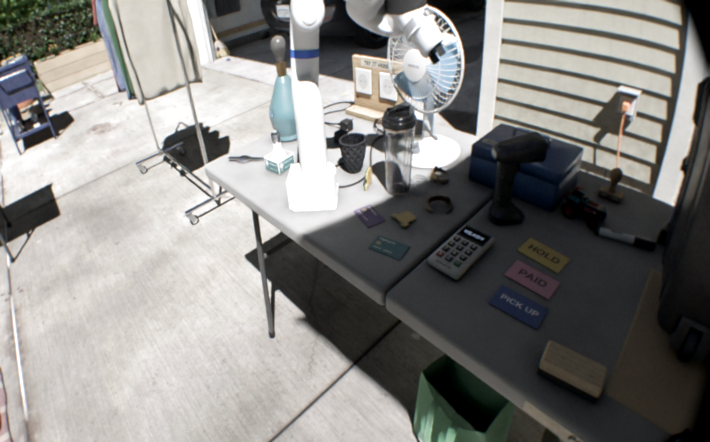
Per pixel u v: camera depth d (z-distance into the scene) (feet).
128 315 6.654
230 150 11.419
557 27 6.890
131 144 13.142
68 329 6.589
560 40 6.919
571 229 2.874
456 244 2.858
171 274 7.350
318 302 6.224
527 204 3.201
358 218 3.417
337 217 3.477
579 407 1.843
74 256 8.344
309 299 6.305
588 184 3.281
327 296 6.296
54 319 6.841
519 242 2.863
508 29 7.673
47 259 8.424
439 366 4.202
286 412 4.862
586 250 2.676
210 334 6.050
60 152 13.857
